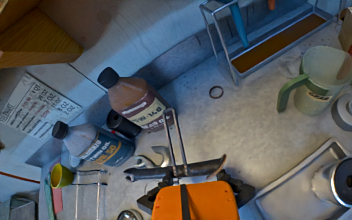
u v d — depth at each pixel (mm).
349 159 136
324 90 183
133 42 386
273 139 293
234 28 428
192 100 445
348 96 214
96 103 495
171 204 155
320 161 219
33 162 642
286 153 266
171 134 424
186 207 136
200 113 412
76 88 431
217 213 127
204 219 121
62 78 389
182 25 388
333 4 425
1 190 832
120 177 432
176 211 141
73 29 306
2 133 439
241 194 169
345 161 138
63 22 285
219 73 444
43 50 212
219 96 400
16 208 677
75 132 313
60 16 273
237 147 325
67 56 288
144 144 450
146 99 327
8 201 801
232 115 367
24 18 188
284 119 299
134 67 447
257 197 245
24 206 632
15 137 481
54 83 390
